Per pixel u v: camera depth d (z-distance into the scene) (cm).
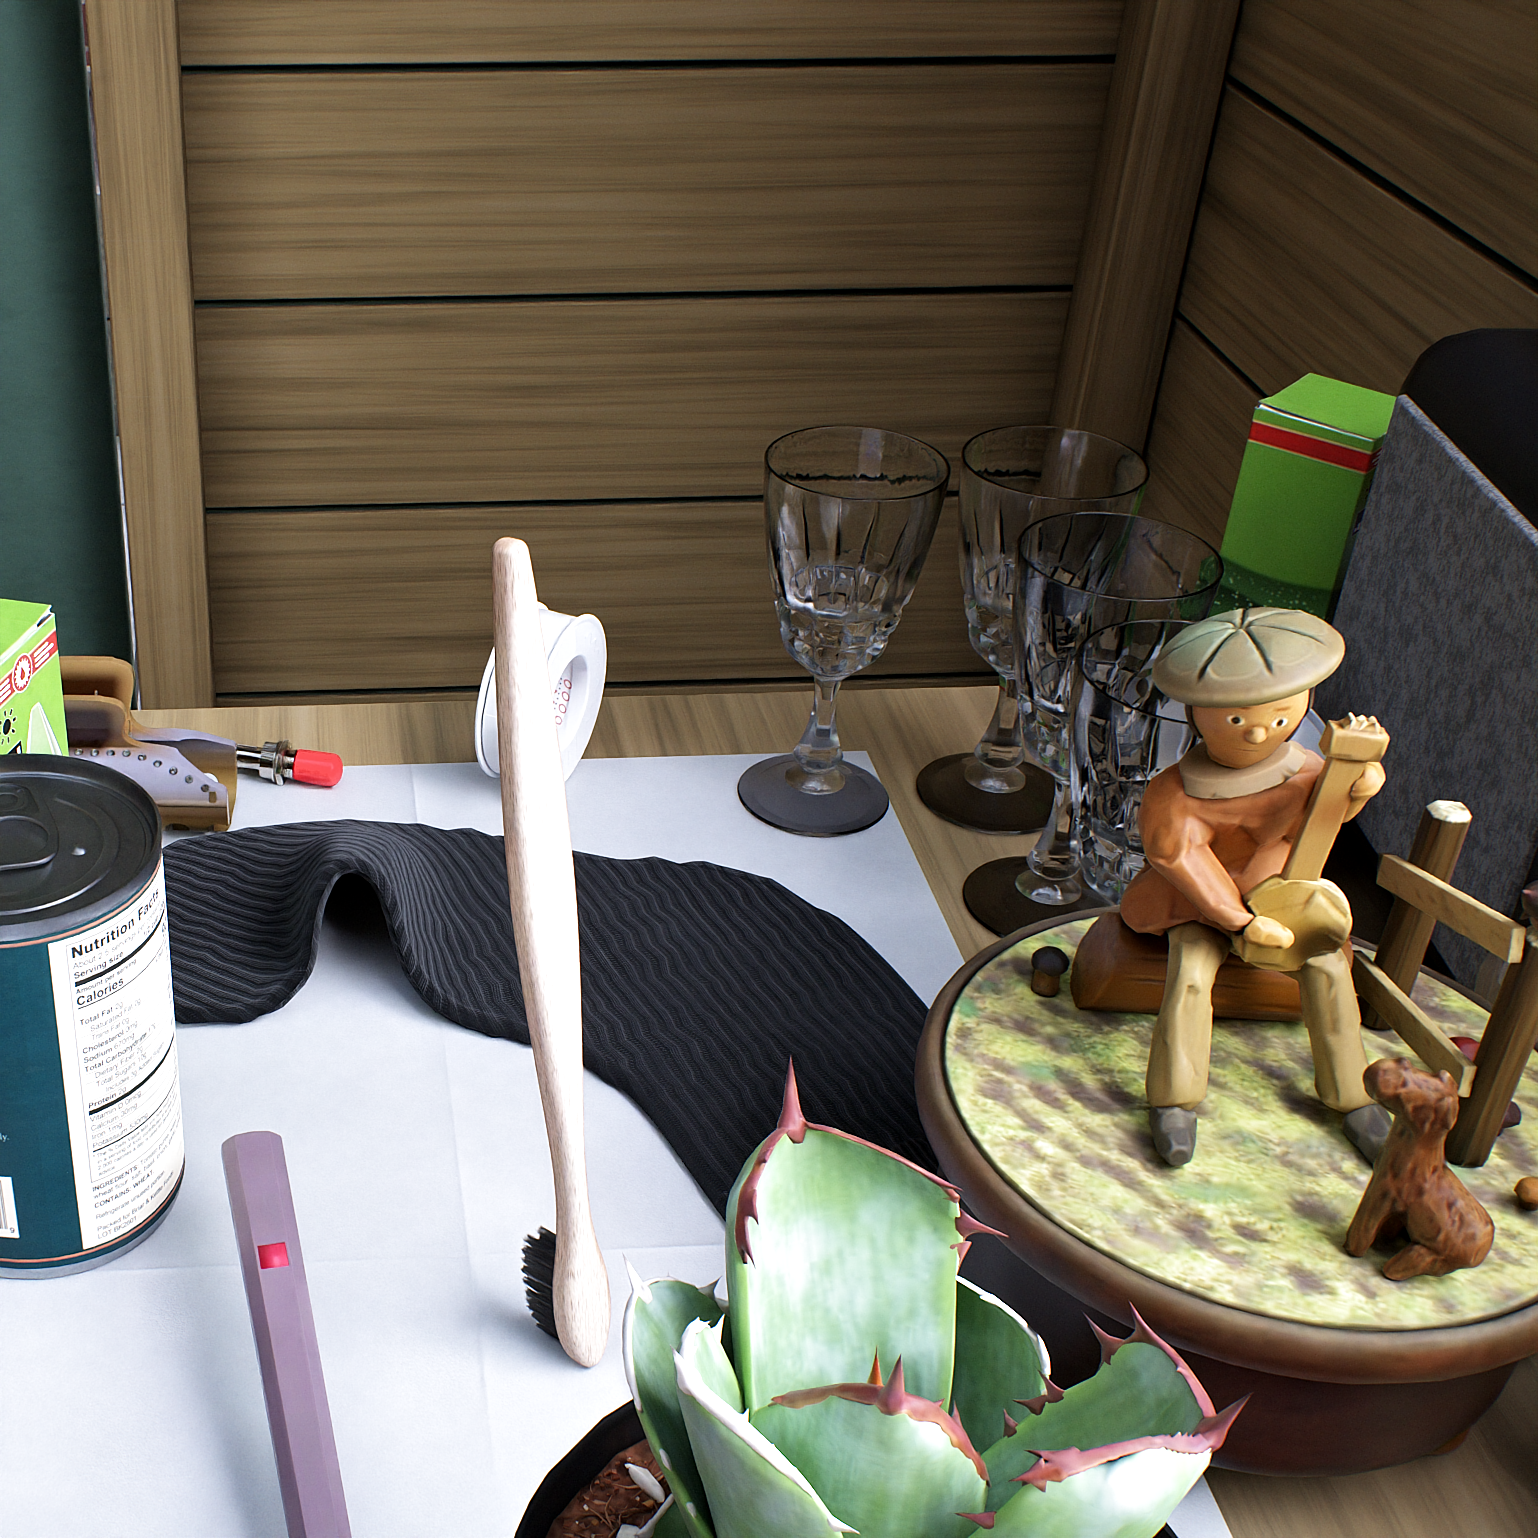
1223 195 105.4
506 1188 50.9
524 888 40.2
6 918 43.3
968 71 107.7
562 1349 46.6
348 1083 54.1
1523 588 50.2
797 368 116.1
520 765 39.1
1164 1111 41.8
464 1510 43.0
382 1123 52.8
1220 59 103.8
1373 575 58.3
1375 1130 41.5
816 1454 26.9
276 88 105.9
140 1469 43.8
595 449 118.0
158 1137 48.1
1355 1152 42.0
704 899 60.2
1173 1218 40.4
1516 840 50.3
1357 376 92.9
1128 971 44.4
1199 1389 25.9
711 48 106.2
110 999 44.7
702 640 125.3
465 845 62.4
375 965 58.2
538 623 38.3
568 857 40.7
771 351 115.4
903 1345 30.1
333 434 116.5
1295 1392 39.8
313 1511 41.0
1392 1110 38.0
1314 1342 37.9
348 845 56.9
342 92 106.2
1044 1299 41.9
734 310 114.0
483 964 57.6
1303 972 42.1
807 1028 55.4
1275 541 65.0
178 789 61.6
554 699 66.4
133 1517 42.8
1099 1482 24.9
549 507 119.9
